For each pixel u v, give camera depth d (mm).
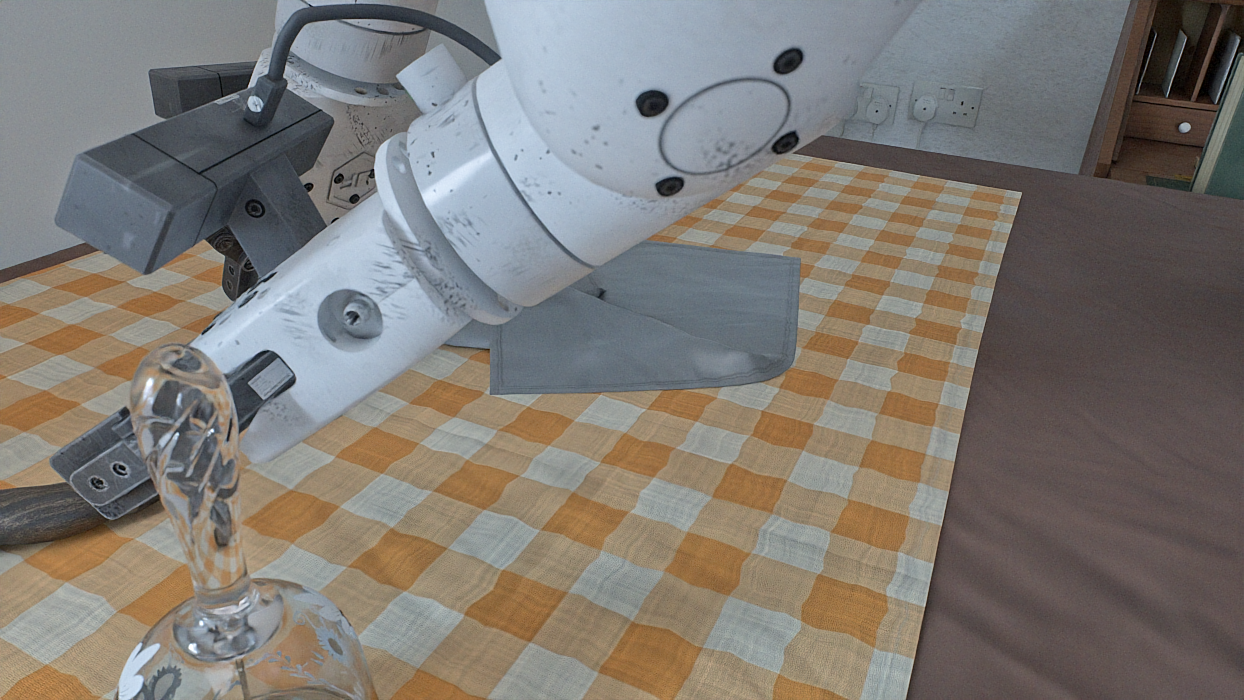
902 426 538
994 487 488
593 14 148
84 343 578
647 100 159
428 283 276
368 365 280
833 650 374
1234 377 622
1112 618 402
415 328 275
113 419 302
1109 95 1551
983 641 385
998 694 359
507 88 263
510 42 171
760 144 181
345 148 468
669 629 380
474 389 551
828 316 676
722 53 154
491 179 262
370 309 280
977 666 372
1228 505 485
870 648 376
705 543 431
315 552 411
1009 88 1856
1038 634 390
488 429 511
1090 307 721
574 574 406
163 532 416
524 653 363
